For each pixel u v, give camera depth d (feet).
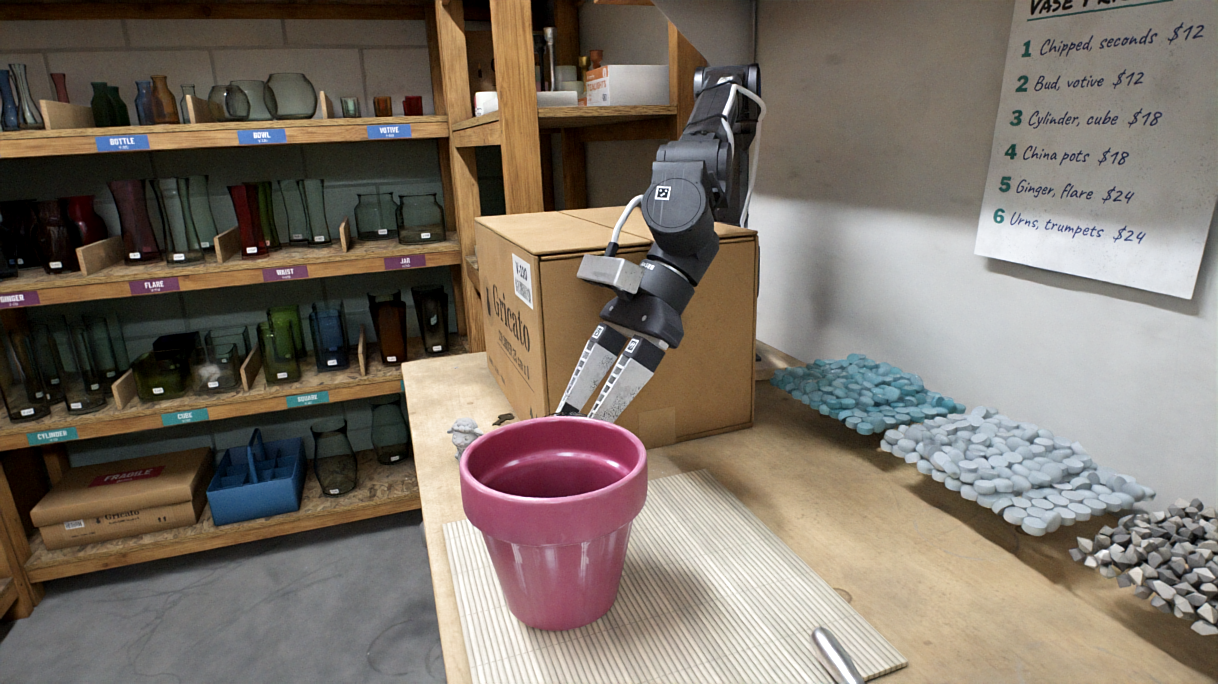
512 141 3.774
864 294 2.992
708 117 2.325
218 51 6.636
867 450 2.491
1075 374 2.082
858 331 3.064
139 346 7.074
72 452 7.106
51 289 5.532
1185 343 1.765
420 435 2.775
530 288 2.327
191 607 6.069
